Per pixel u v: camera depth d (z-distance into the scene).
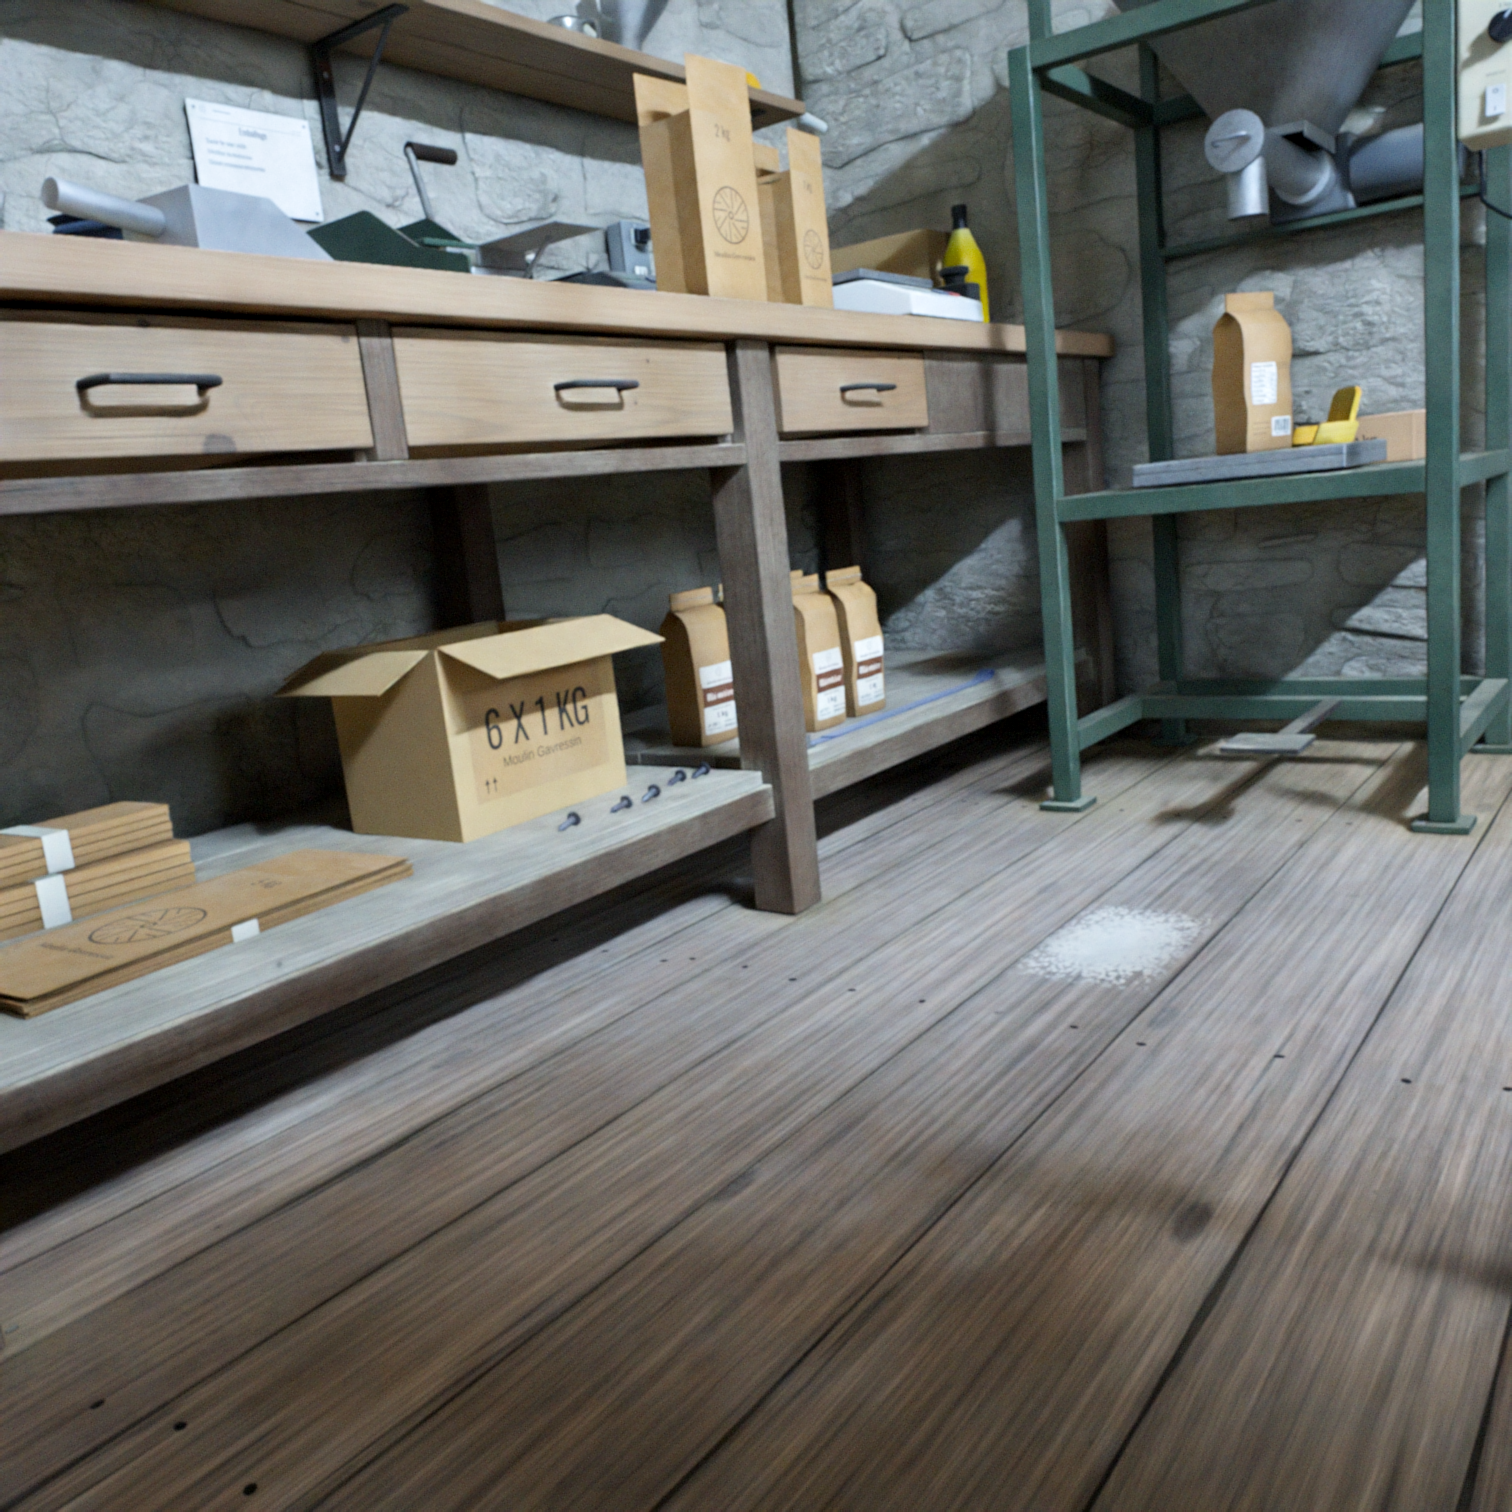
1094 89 2.372
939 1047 1.456
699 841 1.805
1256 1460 0.812
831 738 2.123
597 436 1.599
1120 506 2.225
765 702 1.911
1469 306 2.432
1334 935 1.655
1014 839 2.247
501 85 2.367
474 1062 1.553
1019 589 3.082
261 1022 1.272
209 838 1.884
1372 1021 1.405
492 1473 0.871
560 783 1.823
